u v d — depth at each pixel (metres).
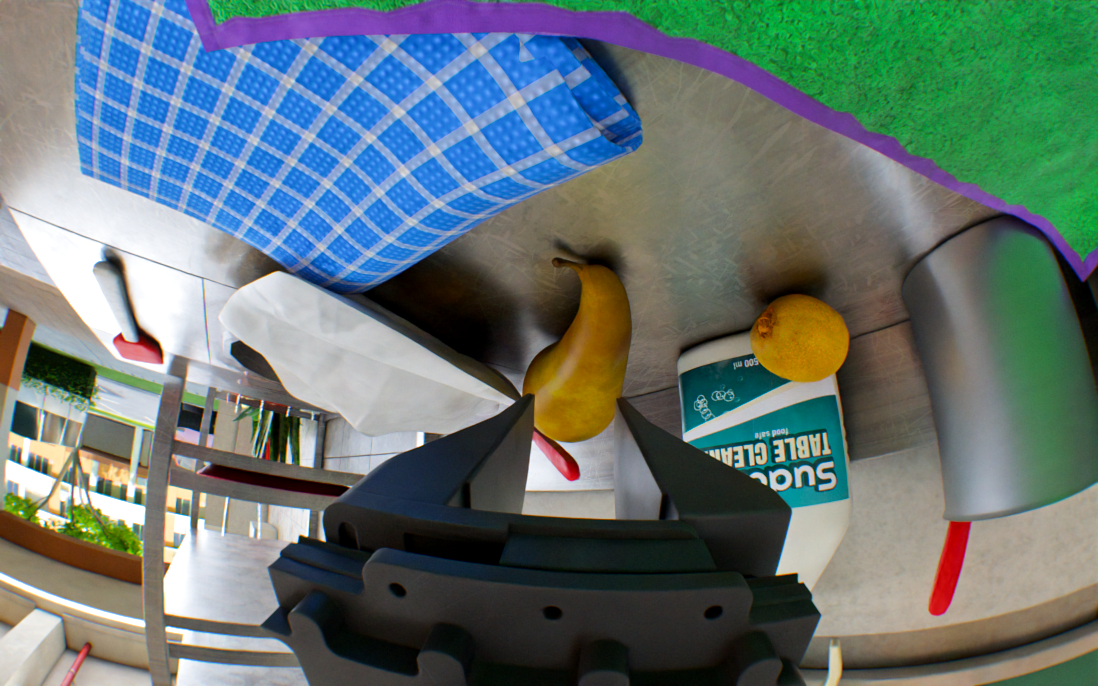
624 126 0.095
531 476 0.477
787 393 0.211
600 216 0.145
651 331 0.245
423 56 0.078
